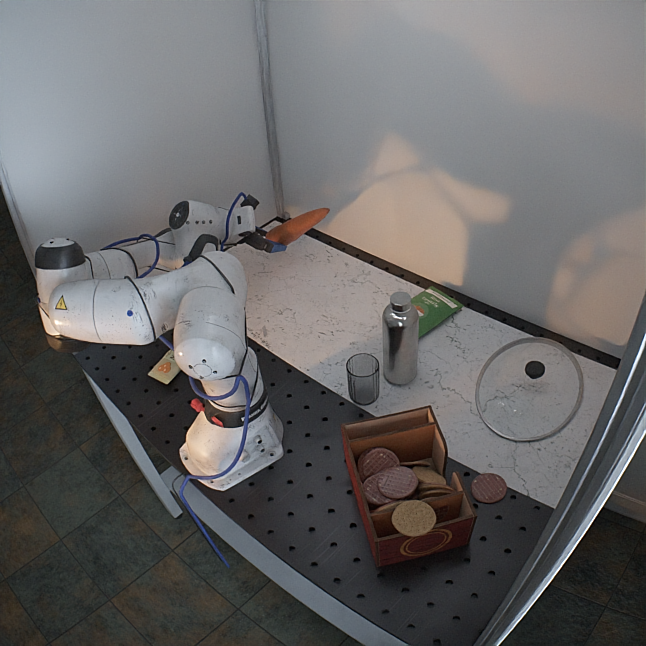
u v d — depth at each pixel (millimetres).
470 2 1054
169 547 1540
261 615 1343
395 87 1265
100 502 1661
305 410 1093
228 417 919
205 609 1339
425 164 1306
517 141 1125
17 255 3037
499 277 1306
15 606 1162
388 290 1425
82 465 1799
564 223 1131
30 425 1931
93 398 2118
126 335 810
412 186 1361
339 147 1464
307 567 777
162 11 1193
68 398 2100
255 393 933
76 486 1705
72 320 794
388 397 1120
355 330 1301
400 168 1361
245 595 1406
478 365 1189
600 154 1016
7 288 2747
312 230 1672
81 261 910
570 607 1313
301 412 1088
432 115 1234
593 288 1147
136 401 1090
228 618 1321
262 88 1530
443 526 743
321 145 1505
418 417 959
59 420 1983
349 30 1277
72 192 1138
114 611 1266
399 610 702
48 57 993
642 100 916
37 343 2382
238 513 868
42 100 1012
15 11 893
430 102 1222
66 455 1830
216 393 895
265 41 1462
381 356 1225
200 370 759
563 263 1173
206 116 1404
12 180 1000
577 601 1328
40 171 1055
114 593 1331
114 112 1175
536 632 1251
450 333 1282
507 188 1189
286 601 1397
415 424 969
